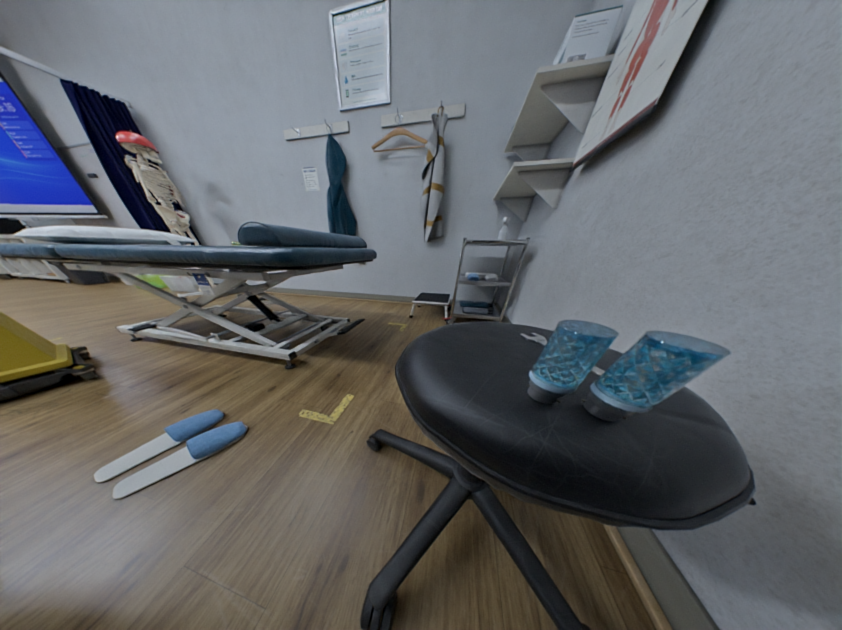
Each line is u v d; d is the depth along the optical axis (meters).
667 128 0.480
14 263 3.227
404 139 1.497
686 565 0.315
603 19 0.694
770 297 0.278
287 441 0.617
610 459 0.128
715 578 0.283
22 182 2.372
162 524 0.429
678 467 0.125
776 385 0.261
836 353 0.225
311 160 1.721
